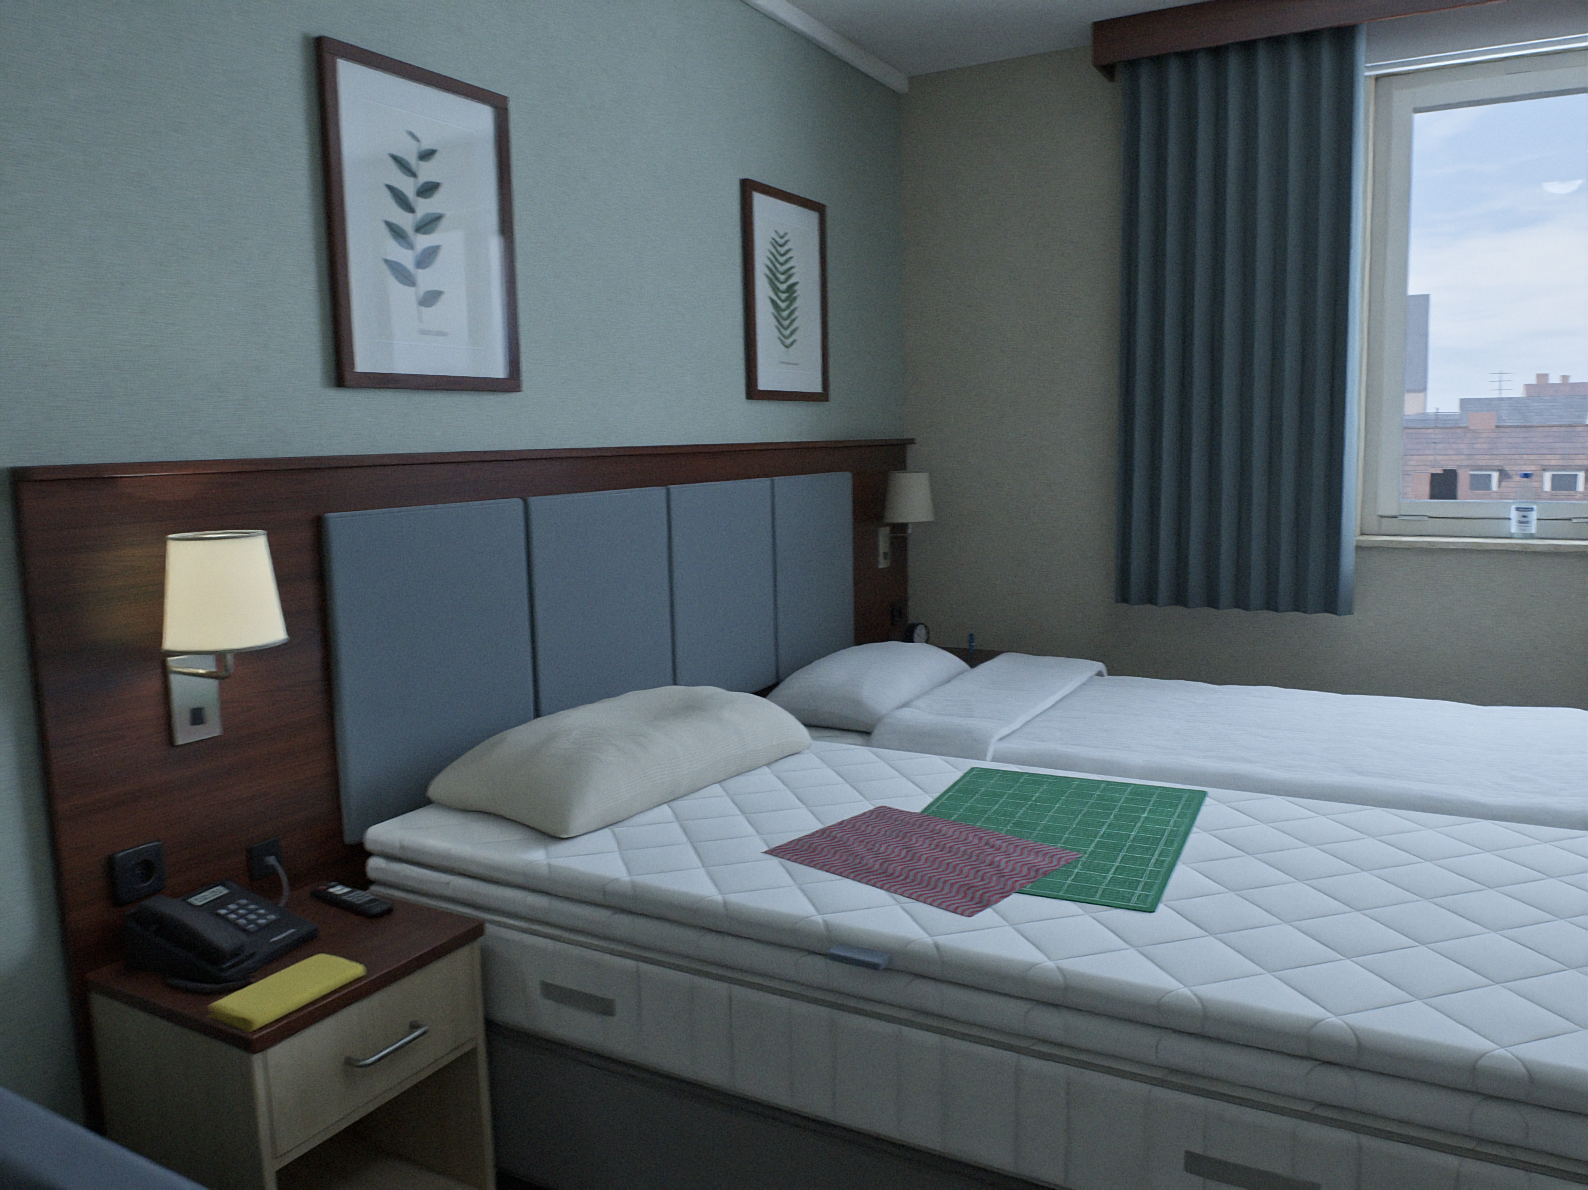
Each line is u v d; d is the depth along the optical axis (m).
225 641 1.697
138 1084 1.672
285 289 1.981
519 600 2.452
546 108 2.522
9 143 1.583
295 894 2.000
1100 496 3.917
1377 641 3.556
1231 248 3.483
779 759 2.432
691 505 2.990
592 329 2.693
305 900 1.973
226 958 1.666
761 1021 1.663
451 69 2.280
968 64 3.932
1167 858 1.810
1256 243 3.436
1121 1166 1.423
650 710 2.367
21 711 1.636
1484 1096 1.235
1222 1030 1.350
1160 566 3.685
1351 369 3.364
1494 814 2.208
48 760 1.650
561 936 1.845
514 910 1.888
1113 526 3.908
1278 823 1.963
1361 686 3.594
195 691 1.828
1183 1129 1.379
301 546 2.005
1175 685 3.333
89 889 1.706
